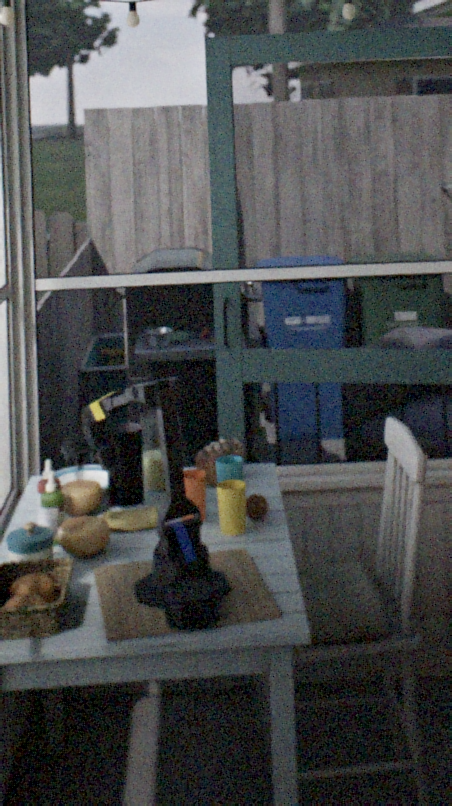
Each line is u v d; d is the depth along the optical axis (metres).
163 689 3.729
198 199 6.801
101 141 6.781
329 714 3.566
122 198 6.784
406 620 3.042
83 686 3.719
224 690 3.724
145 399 2.664
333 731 3.475
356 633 3.016
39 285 3.754
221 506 2.972
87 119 6.779
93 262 6.774
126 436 3.189
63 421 5.215
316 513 3.759
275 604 2.548
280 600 2.588
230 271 3.780
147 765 3.345
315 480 3.729
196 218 6.800
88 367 6.131
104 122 6.783
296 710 3.594
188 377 4.742
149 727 3.535
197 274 3.775
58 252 6.764
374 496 3.761
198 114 6.805
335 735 3.455
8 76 3.715
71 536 2.838
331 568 3.282
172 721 3.561
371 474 3.765
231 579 2.683
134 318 4.735
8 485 3.676
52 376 4.887
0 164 3.682
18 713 3.490
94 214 6.776
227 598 2.586
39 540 2.761
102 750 3.429
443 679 3.748
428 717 3.535
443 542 3.774
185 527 2.634
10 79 3.715
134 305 4.736
